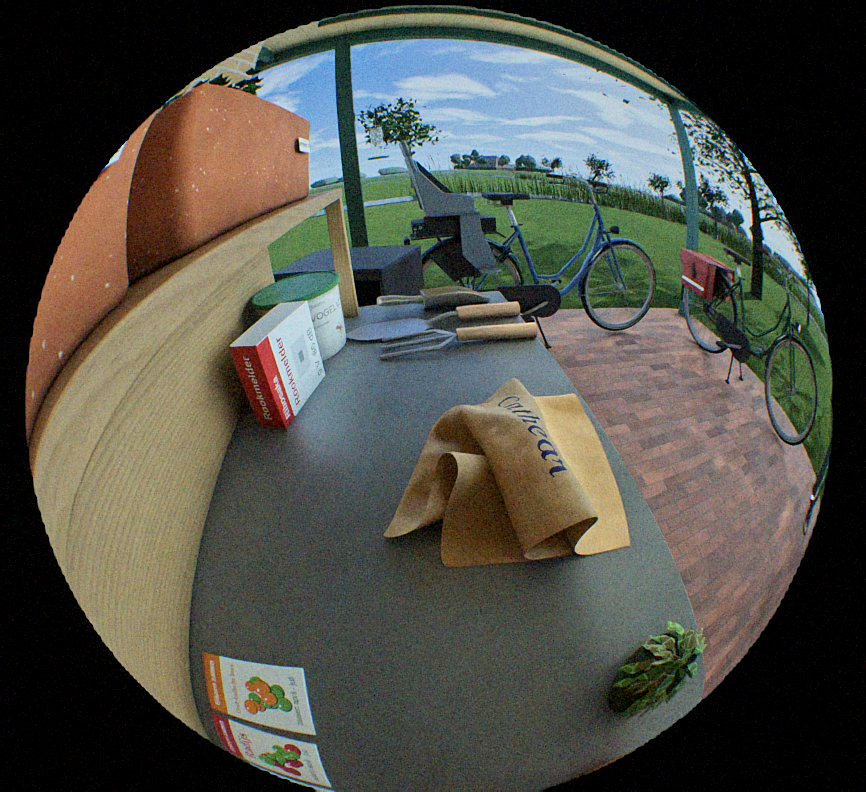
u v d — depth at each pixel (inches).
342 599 10.37
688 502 45.87
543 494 10.28
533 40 37.34
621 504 12.10
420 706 7.09
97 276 2.62
